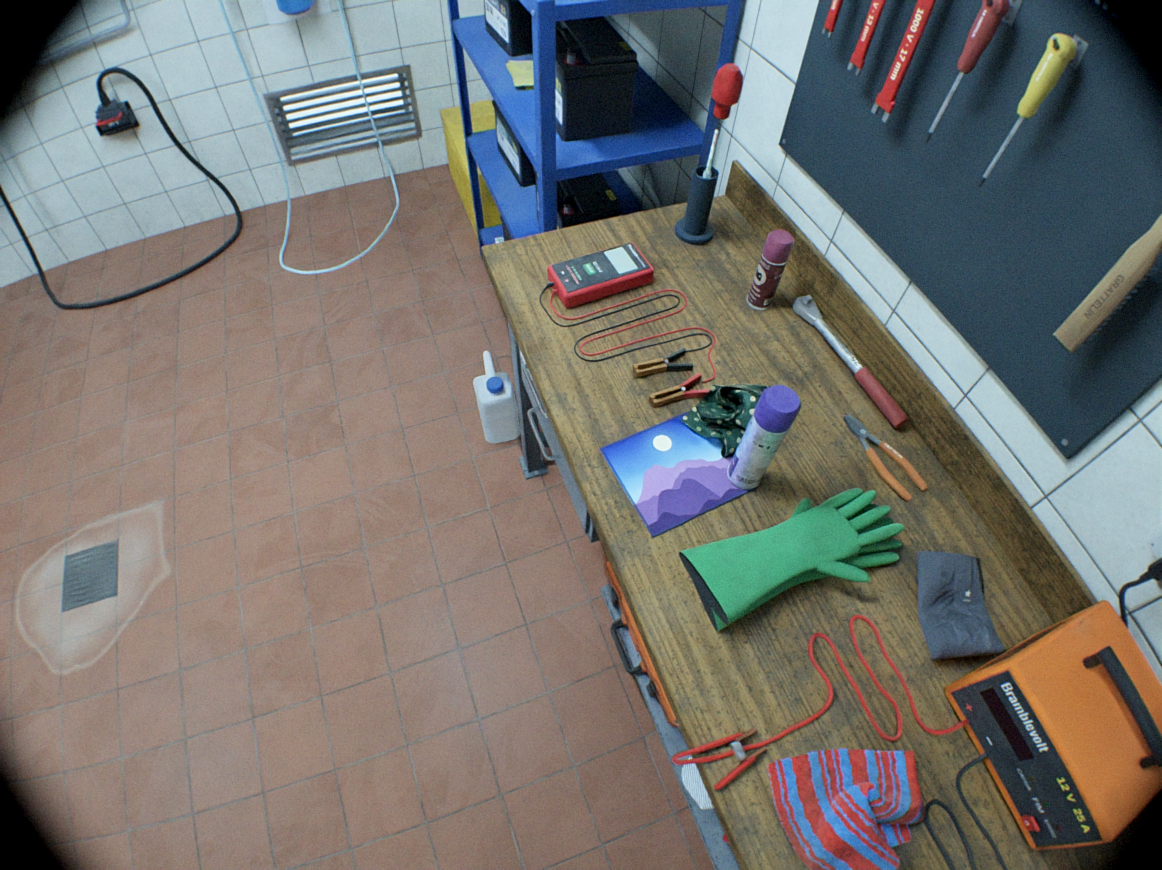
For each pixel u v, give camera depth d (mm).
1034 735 623
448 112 2604
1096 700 615
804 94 1038
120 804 1363
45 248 2400
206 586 1711
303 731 1509
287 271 2471
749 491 949
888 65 842
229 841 1347
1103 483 727
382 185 2822
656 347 1115
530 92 1480
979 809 699
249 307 2349
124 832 1325
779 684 789
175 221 2600
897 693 783
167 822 1355
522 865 1365
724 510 931
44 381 2117
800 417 1036
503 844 1389
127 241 2568
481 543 1825
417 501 1897
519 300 1171
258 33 2133
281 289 2410
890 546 882
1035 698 619
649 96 1487
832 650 815
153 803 1376
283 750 1479
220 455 1963
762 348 1122
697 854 1389
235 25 2073
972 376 898
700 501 935
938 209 849
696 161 1500
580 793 1460
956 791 712
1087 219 638
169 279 2411
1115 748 583
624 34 1641
